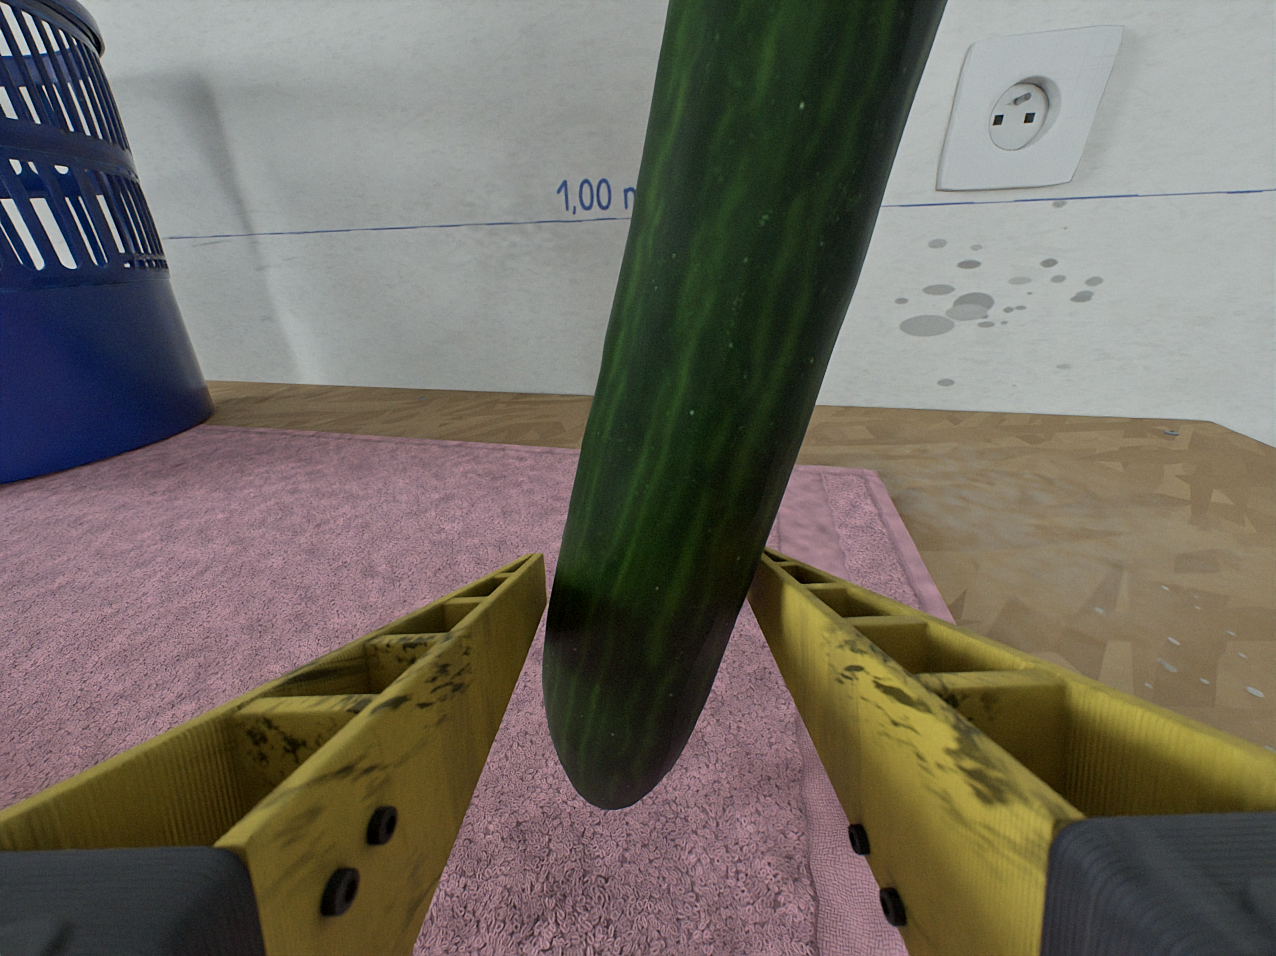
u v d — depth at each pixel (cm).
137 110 43.9
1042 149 30.6
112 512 27.8
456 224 42.2
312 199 44.2
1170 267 32.6
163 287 38.6
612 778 8.9
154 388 36.9
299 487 29.9
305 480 30.8
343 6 36.3
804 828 12.0
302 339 52.0
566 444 36.0
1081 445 32.9
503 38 35.0
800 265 5.6
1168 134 29.6
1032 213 32.9
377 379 52.3
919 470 30.3
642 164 6.5
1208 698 15.3
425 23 35.7
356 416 43.4
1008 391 38.6
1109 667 16.5
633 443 6.9
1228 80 28.0
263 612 19.7
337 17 36.8
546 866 11.4
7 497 29.9
